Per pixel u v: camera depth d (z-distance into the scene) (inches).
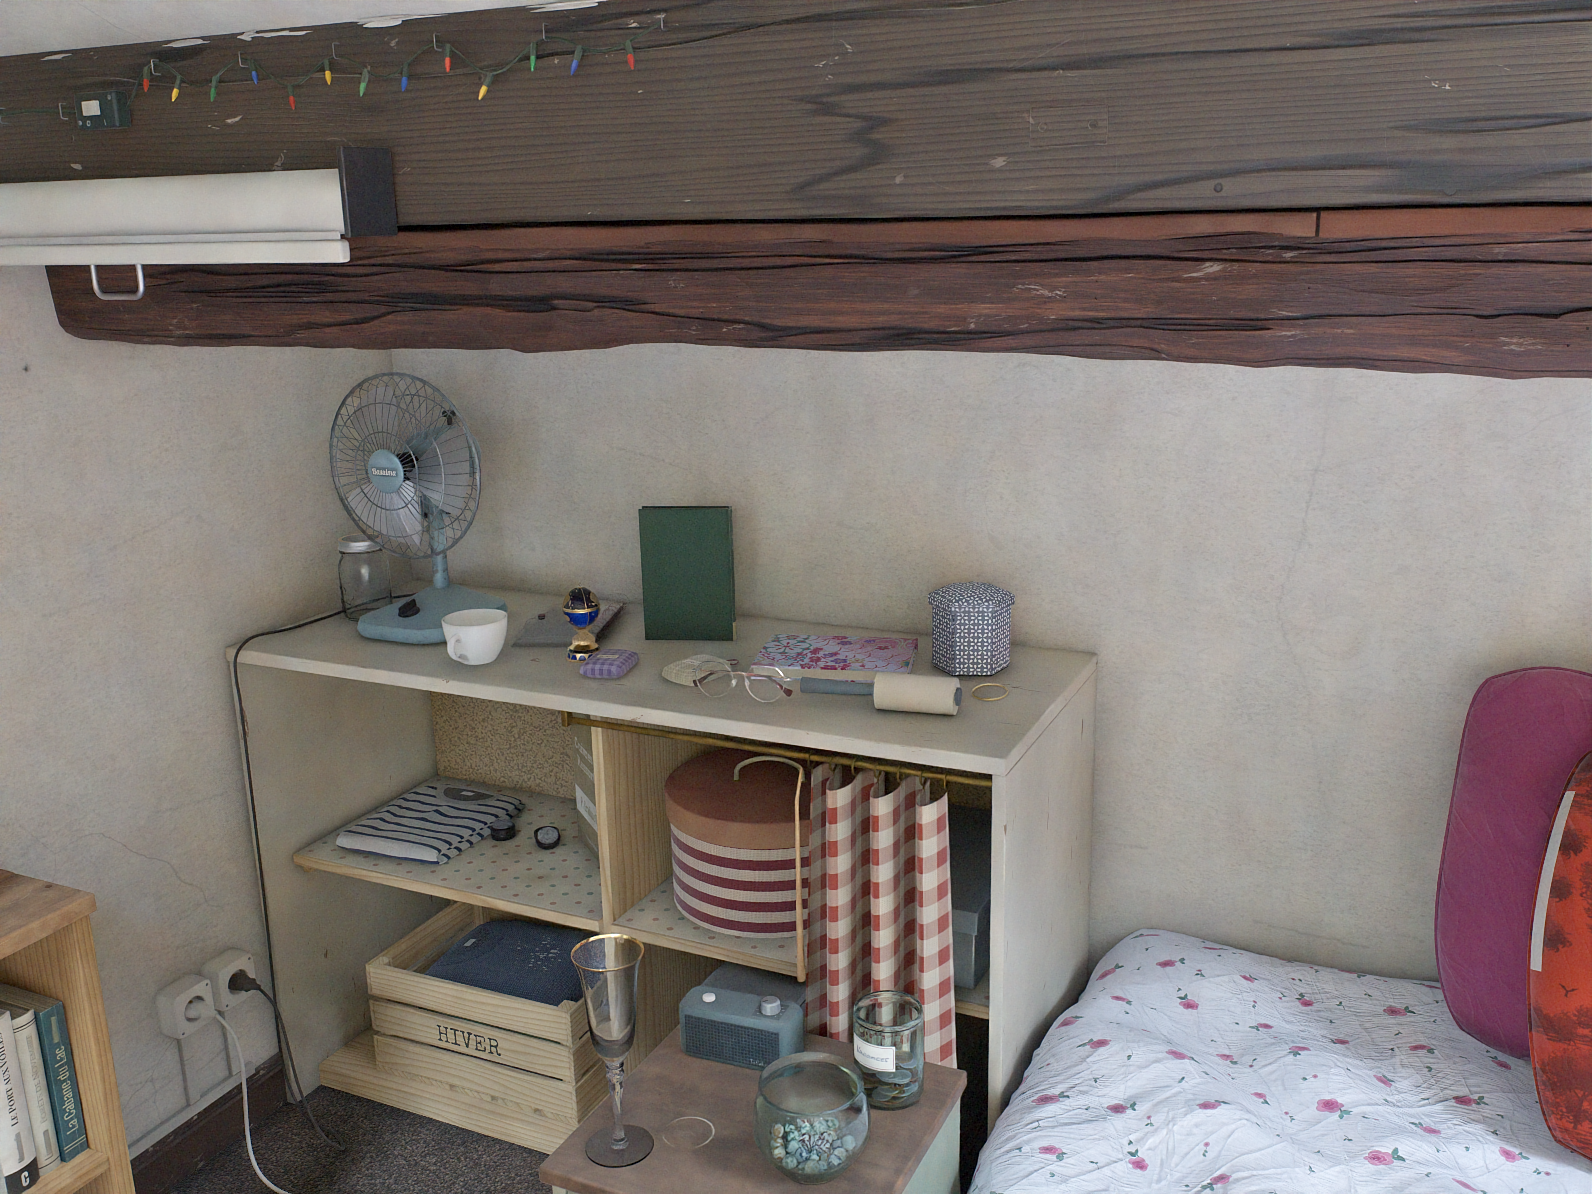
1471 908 68.48
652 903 84.38
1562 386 68.20
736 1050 64.96
